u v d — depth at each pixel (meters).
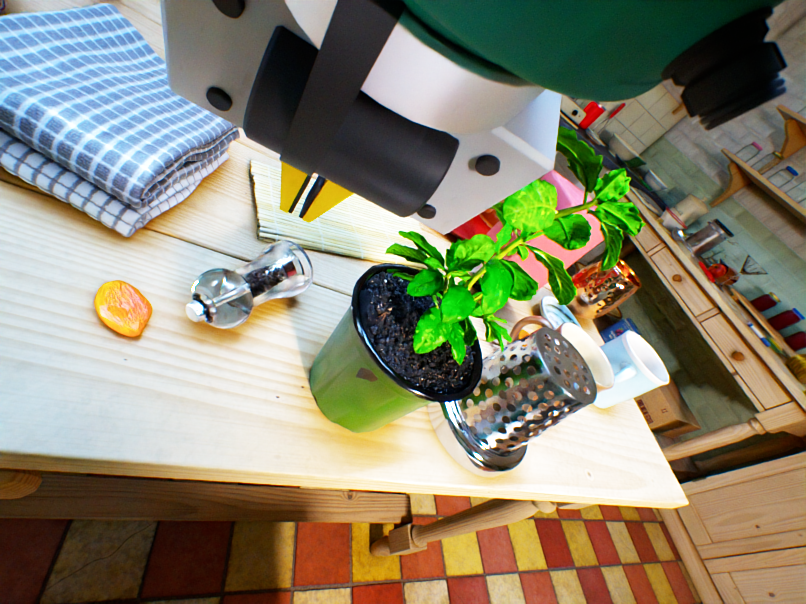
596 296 0.647
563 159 2.689
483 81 0.062
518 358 0.315
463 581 1.102
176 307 0.280
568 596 1.277
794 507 1.504
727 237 1.972
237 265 0.334
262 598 0.823
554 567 1.317
